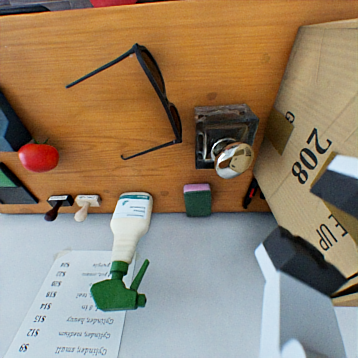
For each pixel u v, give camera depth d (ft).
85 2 2.747
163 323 1.076
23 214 1.798
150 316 1.105
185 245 1.445
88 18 0.717
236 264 1.309
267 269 0.188
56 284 1.275
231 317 1.078
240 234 1.490
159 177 1.332
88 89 0.908
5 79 0.888
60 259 1.414
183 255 1.384
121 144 1.137
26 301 1.208
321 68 0.609
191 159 1.202
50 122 1.045
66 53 0.803
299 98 0.724
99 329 1.069
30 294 1.239
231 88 0.882
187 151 1.157
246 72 0.831
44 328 1.088
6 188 1.404
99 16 0.711
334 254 0.574
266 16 0.695
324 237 0.613
